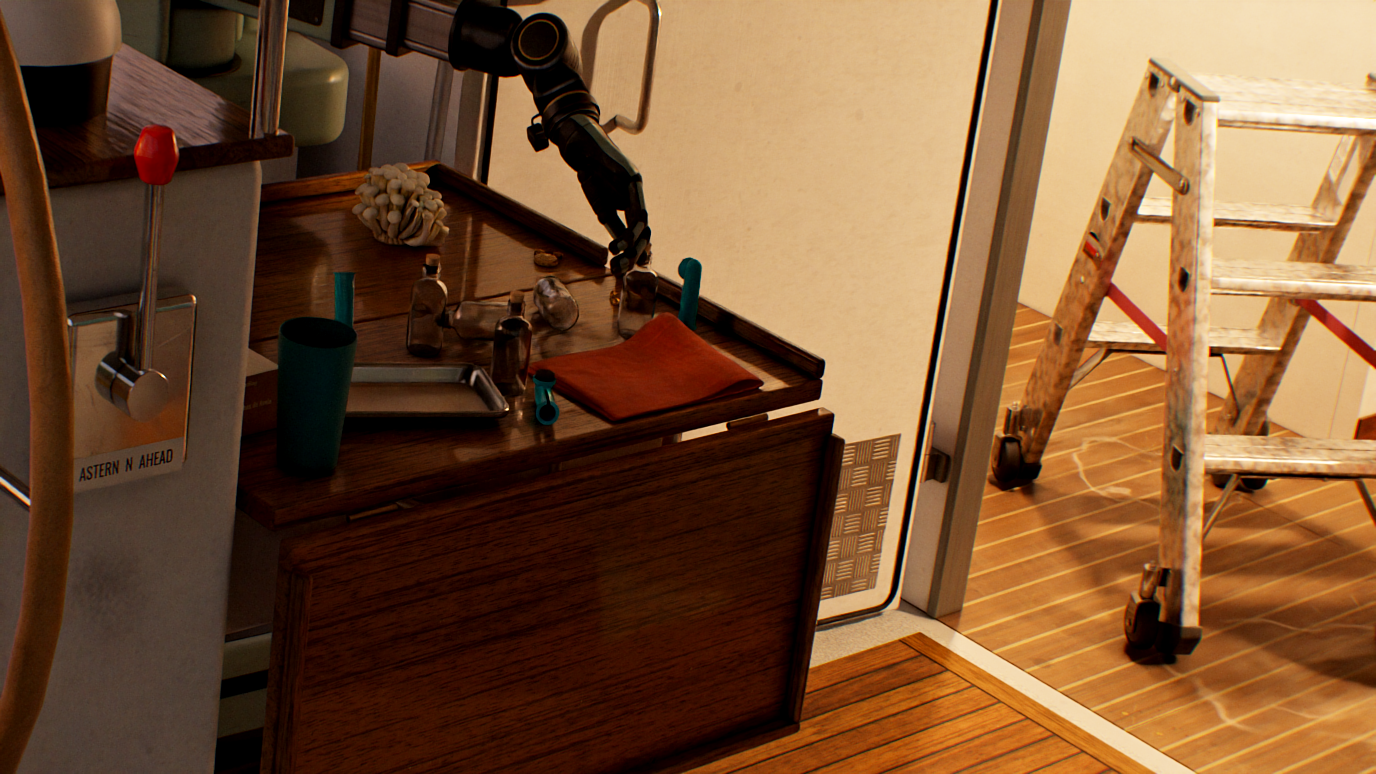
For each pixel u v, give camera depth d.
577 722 2.952
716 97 3.744
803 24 3.792
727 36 3.718
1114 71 5.489
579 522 2.849
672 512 2.940
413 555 2.705
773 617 3.116
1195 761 4.038
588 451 2.864
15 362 2.377
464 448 2.784
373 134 5.154
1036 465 4.873
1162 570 4.309
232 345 2.530
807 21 3.794
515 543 2.795
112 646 2.555
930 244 4.092
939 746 3.979
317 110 3.355
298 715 2.643
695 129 3.742
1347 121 4.321
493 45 3.071
